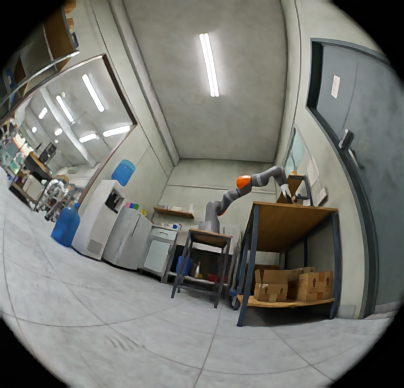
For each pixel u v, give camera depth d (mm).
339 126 723
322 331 250
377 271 220
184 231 2124
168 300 863
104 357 101
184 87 2234
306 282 594
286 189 1045
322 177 990
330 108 793
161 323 418
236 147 3192
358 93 350
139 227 1899
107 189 1503
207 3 739
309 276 593
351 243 496
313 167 1162
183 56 1696
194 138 3268
